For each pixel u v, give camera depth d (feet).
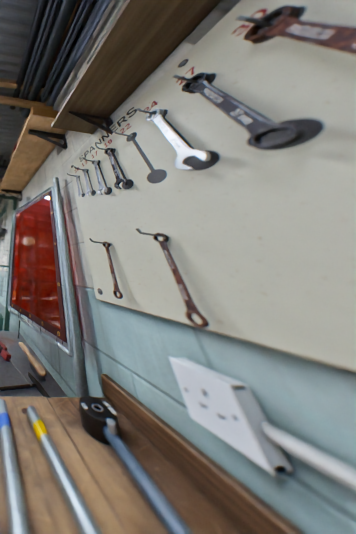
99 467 0.905
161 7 1.309
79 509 0.699
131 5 1.311
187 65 1.340
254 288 0.810
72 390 1.874
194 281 1.026
